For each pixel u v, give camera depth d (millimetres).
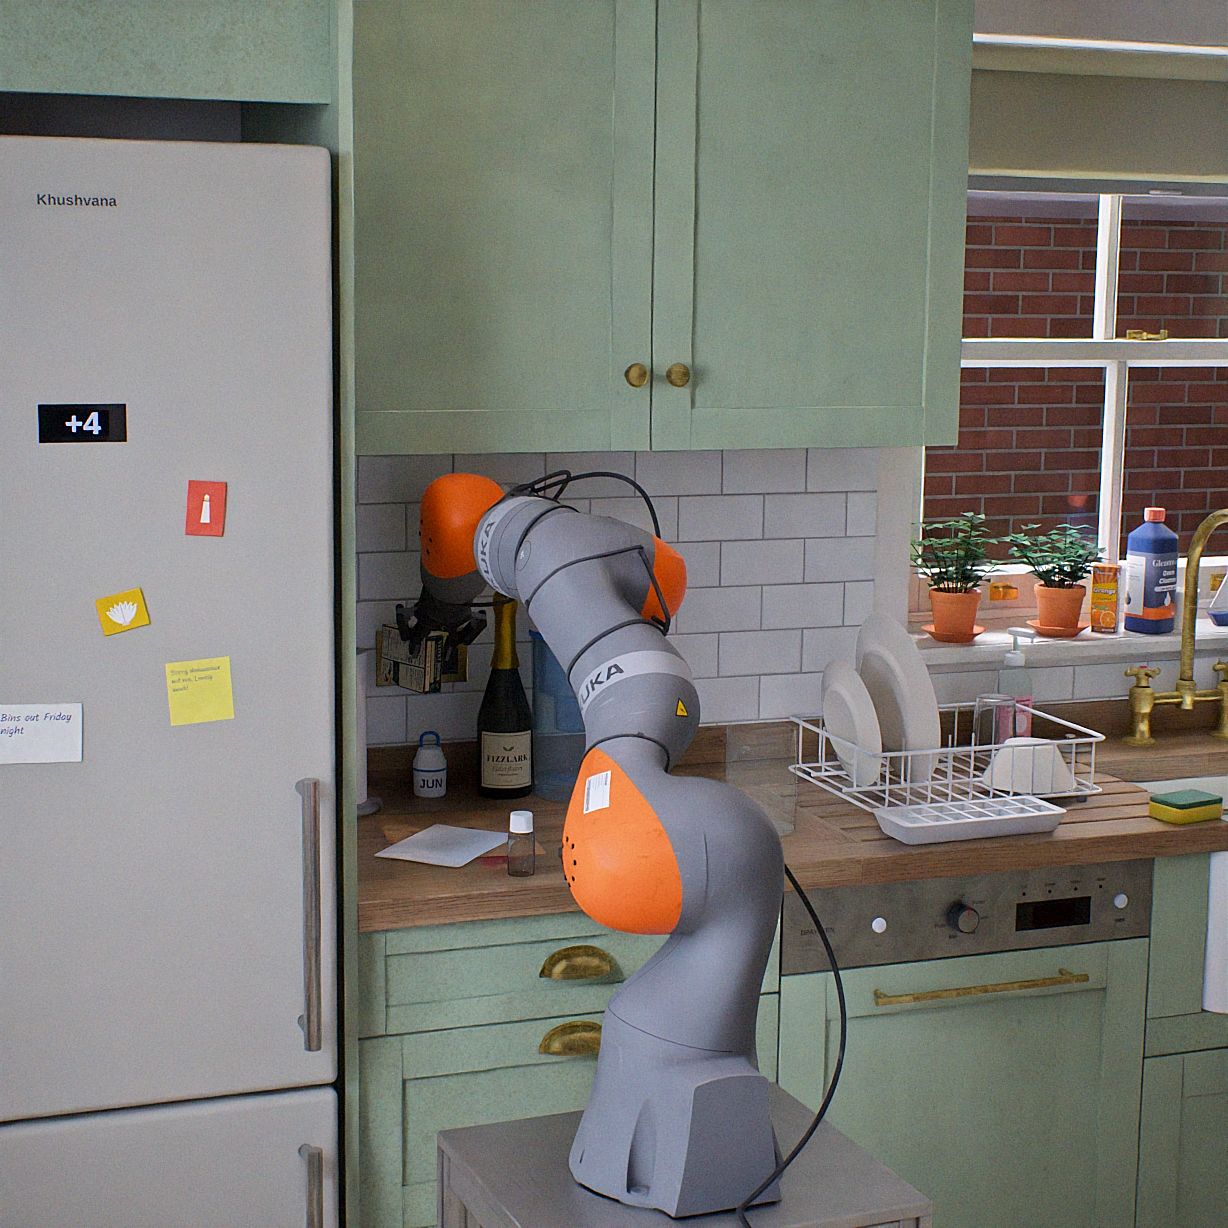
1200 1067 3308
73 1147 2660
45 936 2609
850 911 3054
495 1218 2379
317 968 2671
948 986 3129
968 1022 3159
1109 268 3966
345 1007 2793
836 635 3646
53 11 2526
